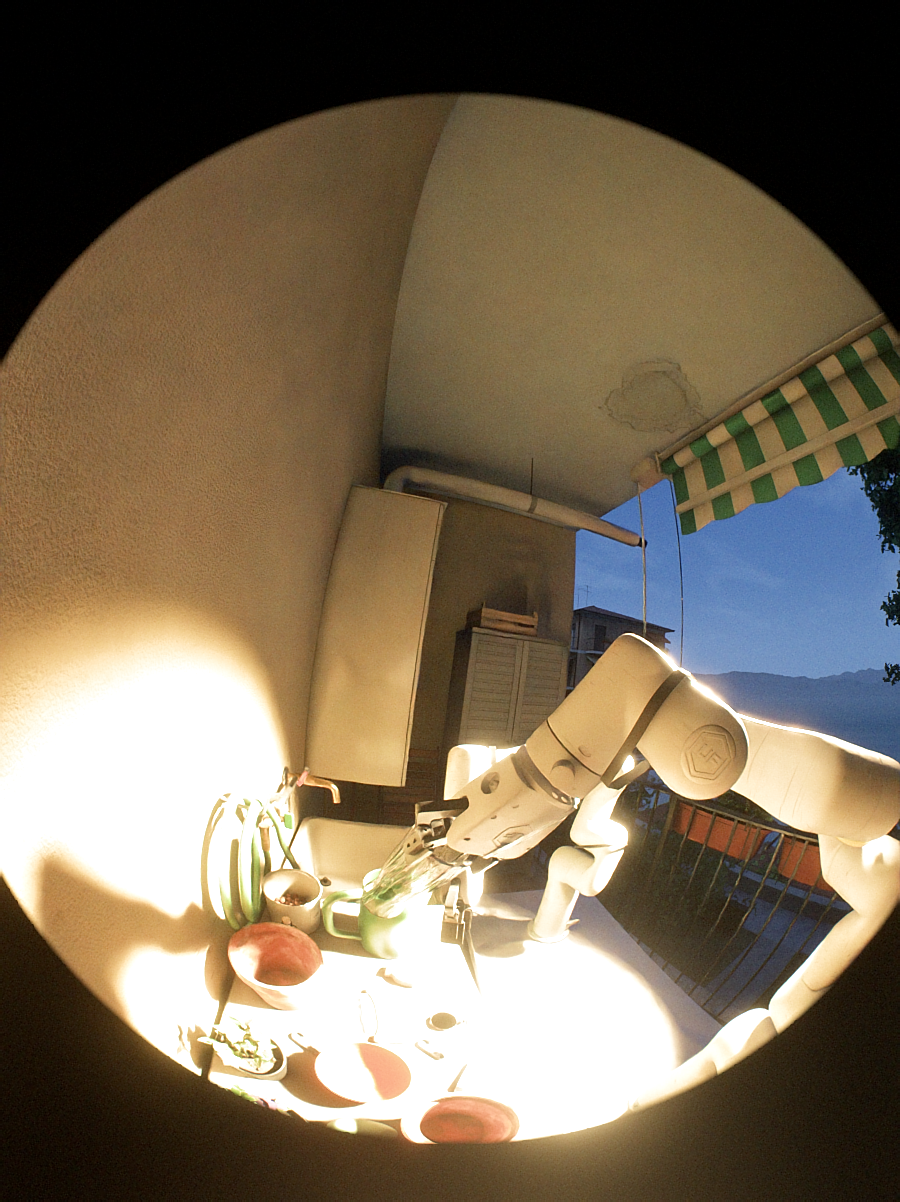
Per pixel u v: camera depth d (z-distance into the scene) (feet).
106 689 0.457
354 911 1.516
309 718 3.314
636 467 4.743
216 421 0.752
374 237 1.014
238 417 0.881
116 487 0.407
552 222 1.222
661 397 3.273
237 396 0.809
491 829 0.740
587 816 2.092
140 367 0.305
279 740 2.243
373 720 3.504
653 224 0.818
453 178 0.783
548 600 7.967
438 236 1.570
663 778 0.571
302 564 2.392
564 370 3.366
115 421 0.316
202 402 0.629
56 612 0.274
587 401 3.849
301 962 0.810
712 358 2.208
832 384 1.010
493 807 0.726
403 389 4.157
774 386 1.903
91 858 0.217
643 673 0.660
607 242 1.285
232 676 1.339
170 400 0.480
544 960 1.500
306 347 1.161
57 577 0.268
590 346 2.835
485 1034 0.558
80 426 0.213
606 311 2.225
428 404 4.487
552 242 1.485
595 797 2.134
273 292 0.629
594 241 1.326
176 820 0.710
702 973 7.433
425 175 0.725
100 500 0.363
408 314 2.721
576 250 1.513
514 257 1.780
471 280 2.171
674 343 2.288
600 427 4.338
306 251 0.601
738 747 0.462
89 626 0.393
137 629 0.600
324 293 0.992
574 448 5.049
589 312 2.317
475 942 1.771
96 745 0.385
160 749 0.699
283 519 1.742
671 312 1.866
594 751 0.682
